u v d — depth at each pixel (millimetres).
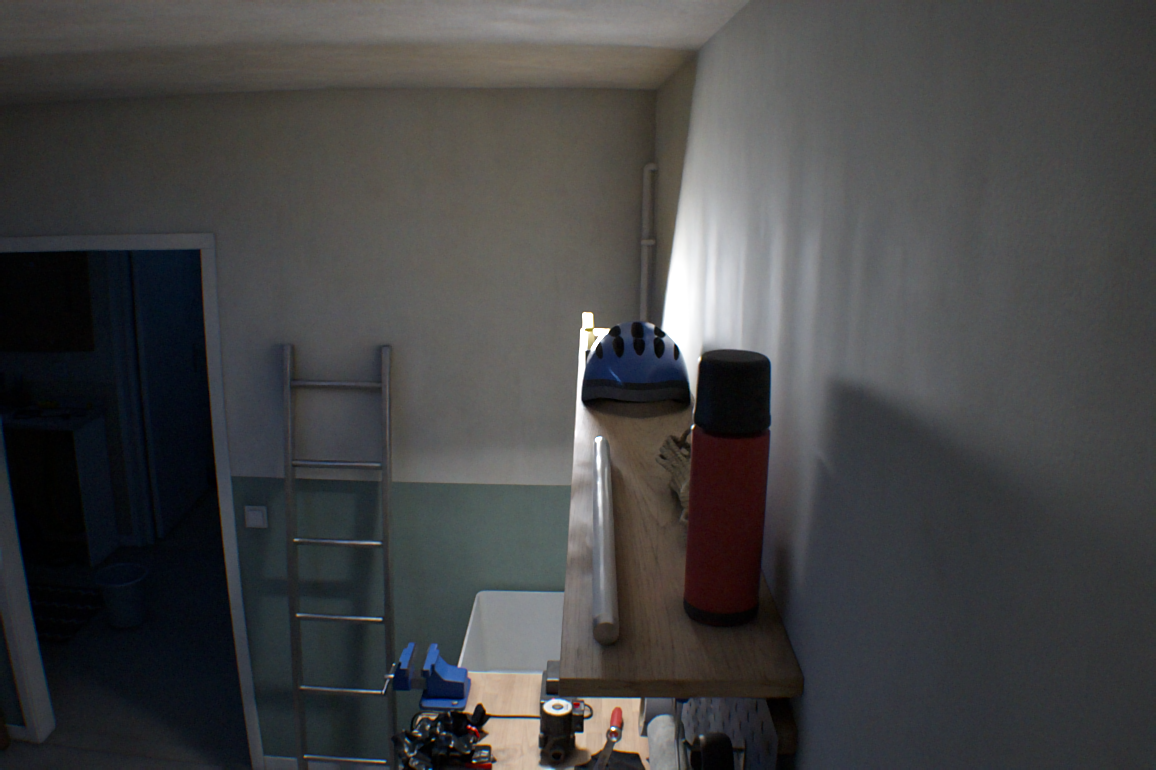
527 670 3357
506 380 3190
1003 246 432
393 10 1287
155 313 5626
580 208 3068
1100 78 334
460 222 3080
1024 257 409
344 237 3093
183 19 1289
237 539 3323
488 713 2527
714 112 1525
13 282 5218
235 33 1480
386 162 3041
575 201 3063
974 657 450
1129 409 318
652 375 1643
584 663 847
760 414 879
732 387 868
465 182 3053
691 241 1877
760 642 885
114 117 3009
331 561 3336
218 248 3103
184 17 1270
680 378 1691
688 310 1921
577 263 3105
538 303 3134
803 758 805
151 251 5542
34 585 4929
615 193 3057
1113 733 311
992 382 445
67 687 3976
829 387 771
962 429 482
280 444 3245
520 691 2642
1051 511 377
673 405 1731
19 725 3526
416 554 3326
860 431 677
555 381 3189
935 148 523
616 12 1307
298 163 3042
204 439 6969
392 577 3194
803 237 873
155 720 3798
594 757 2316
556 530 3301
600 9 1281
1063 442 369
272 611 3382
